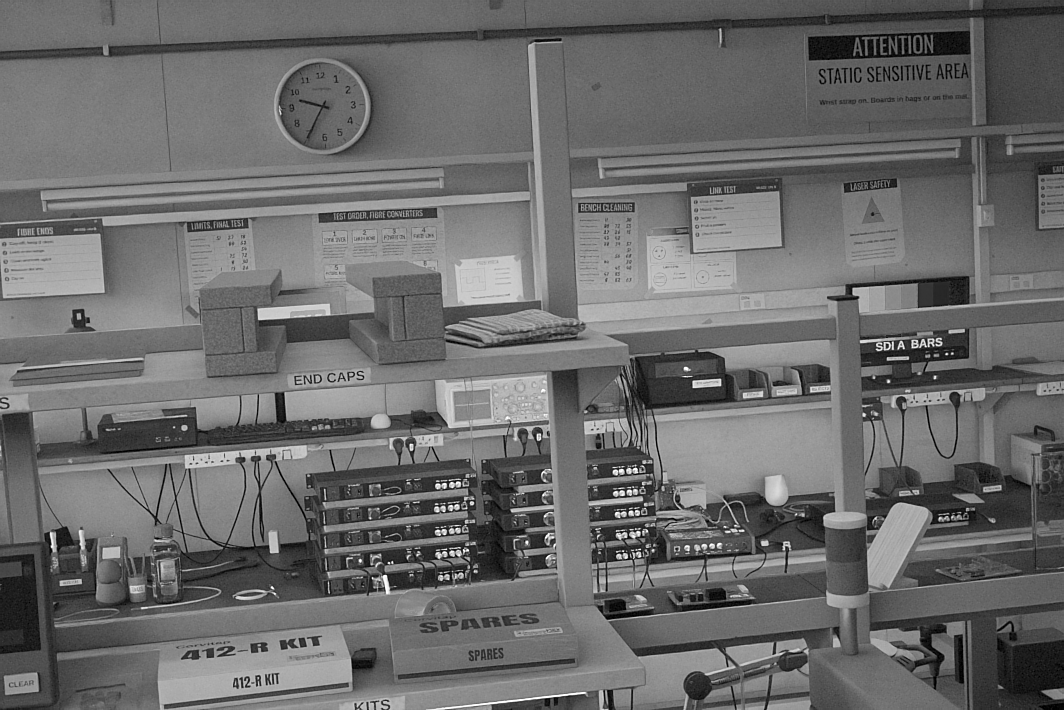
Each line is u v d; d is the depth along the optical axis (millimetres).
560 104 1903
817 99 5263
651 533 4526
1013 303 2089
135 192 4610
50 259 4790
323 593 4405
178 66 4906
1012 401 5493
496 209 5119
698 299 5246
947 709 1722
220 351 1598
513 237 5138
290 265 5025
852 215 5326
